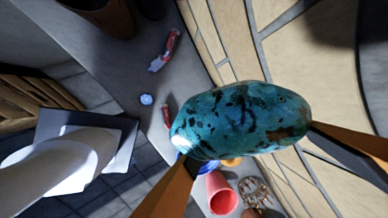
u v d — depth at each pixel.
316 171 0.204
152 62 0.322
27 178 0.192
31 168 0.201
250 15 0.147
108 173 1.101
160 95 0.359
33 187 0.192
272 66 0.150
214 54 0.267
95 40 0.306
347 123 0.125
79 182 0.265
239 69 0.211
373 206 0.171
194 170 0.081
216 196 0.424
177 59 0.343
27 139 0.949
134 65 0.329
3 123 0.623
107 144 0.291
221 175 0.430
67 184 0.262
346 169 0.164
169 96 0.364
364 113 0.113
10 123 0.653
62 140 0.241
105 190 1.133
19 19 0.572
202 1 0.212
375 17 0.089
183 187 0.069
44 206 1.078
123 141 0.334
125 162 0.350
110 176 1.111
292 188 0.336
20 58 0.750
